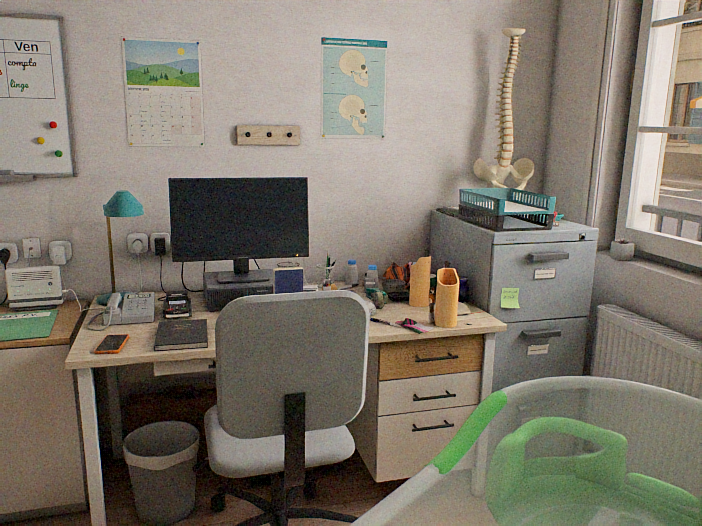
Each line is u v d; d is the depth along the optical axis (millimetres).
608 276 2601
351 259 2766
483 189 2639
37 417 2124
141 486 2182
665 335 2162
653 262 2488
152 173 2509
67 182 2427
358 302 1679
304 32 2549
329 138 2681
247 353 1631
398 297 2496
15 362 2062
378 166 2774
